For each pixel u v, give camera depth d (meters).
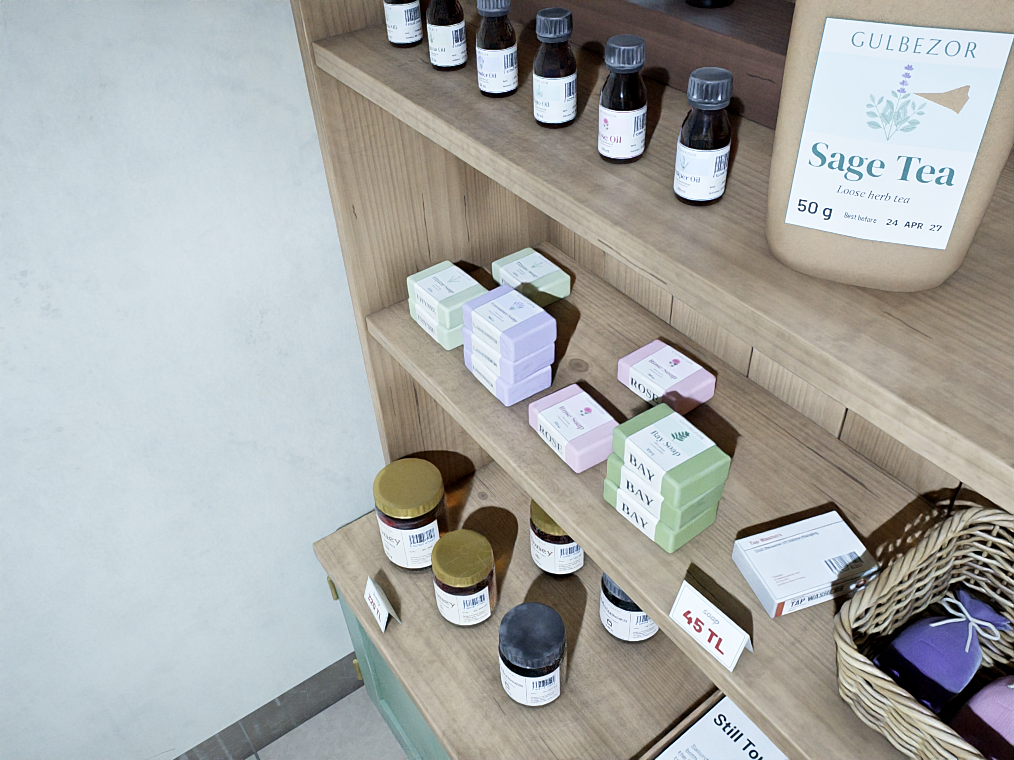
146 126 0.780
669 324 0.907
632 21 0.634
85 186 0.776
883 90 0.368
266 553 1.164
